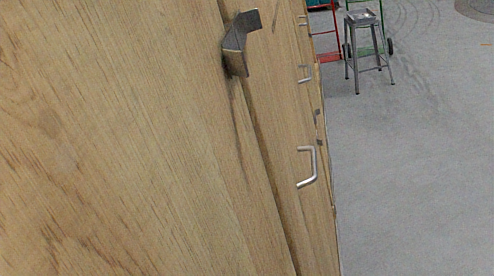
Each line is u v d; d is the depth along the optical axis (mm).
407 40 4648
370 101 3378
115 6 224
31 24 158
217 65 406
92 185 178
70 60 177
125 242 195
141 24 252
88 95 186
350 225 2152
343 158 2687
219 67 412
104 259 177
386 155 2692
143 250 210
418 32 4878
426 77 3739
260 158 533
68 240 157
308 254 841
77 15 188
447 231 2081
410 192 2358
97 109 191
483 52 4211
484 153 2657
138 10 252
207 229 304
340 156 2708
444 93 3439
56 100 164
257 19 567
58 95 166
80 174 171
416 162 2608
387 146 2784
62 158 162
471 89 3480
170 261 237
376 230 2111
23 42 152
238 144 434
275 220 562
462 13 5468
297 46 1537
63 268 152
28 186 142
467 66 3914
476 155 2642
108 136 196
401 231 2096
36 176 147
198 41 359
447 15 5438
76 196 166
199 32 366
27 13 156
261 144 581
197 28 362
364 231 2109
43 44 162
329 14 5764
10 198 134
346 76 3792
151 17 269
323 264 1113
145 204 220
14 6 150
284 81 939
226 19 496
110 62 209
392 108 3253
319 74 3625
